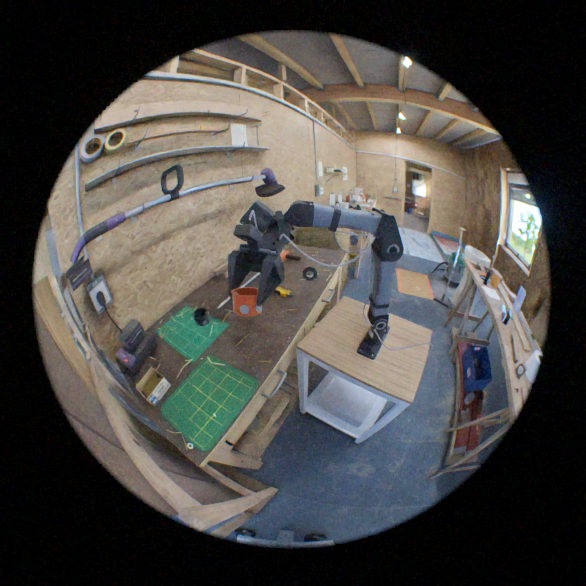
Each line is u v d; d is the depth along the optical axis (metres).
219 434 0.365
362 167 4.304
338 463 0.748
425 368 1.235
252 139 1.000
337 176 2.896
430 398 0.985
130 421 0.314
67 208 0.168
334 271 1.041
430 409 0.904
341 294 2.210
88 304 0.383
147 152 0.446
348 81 1.087
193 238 0.881
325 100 1.538
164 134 0.429
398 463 0.617
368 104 1.722
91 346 0.366
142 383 0.426
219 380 0.517
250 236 0.356
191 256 0.898
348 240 2.108
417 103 0.890
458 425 0.532
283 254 1.160
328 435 0.943
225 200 1.005
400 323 0.731
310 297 0.858
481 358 0.934
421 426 0.812
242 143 0.939
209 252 1.008
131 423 0.307
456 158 2.474
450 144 2.270
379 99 1.195
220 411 0.427
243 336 0.680
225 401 0.457
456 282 2.048
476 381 0.708
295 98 1.636
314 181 2.076
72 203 0.185
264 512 0.394
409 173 5.992
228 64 0.384
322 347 0.673
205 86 0.425
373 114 2.177
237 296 0.392
